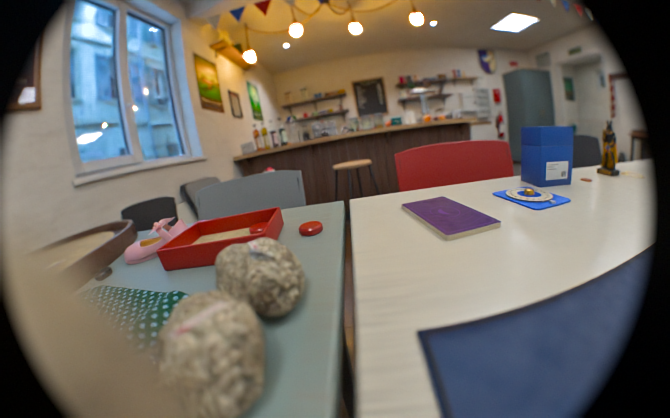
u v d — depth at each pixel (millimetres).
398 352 94
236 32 2148
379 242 215
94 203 758
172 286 194
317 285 165
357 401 75
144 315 133
